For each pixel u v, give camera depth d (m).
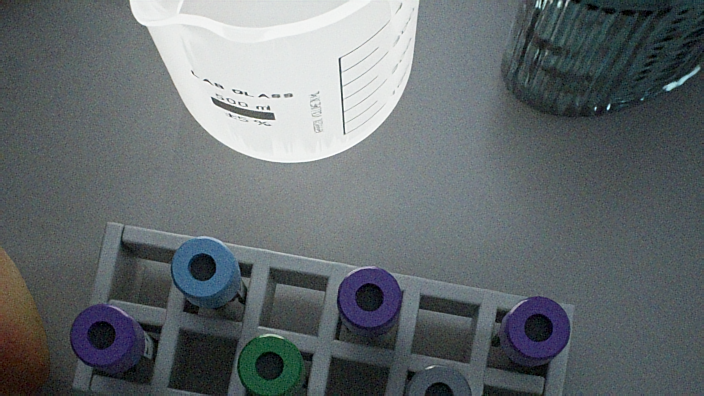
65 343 0.431
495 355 0.405
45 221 0.437
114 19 0.447
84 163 0.440
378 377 0.423
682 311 0.431
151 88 0.443
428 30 0.446
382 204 0.437
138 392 0.378
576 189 0.437
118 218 0.437
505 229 0.435
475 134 0.440
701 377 0.428
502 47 0.445
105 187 0.438
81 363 0.380
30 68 0.444
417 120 0.441
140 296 0.428
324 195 0.437
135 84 0.443
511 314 0.344
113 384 0.379
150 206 0.437
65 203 0.438
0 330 0.371
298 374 0.342
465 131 0.440
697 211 0.436
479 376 0.378
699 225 0.435
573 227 0.435
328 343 0.380
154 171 0.439
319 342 0.380
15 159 0.440
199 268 0.348
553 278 0.433
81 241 0.436
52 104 0.443
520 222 0.436
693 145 0.439
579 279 0.433
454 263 0.434
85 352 0.343
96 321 0.344
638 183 0.437
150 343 0.379
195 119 0.442
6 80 0.444
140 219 0.437
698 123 0.440
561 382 0.378
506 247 0.435
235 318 0.413
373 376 0.424
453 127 0.441
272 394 0.341
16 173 0.439
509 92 0.442
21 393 0.384
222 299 0.354
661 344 0.429
